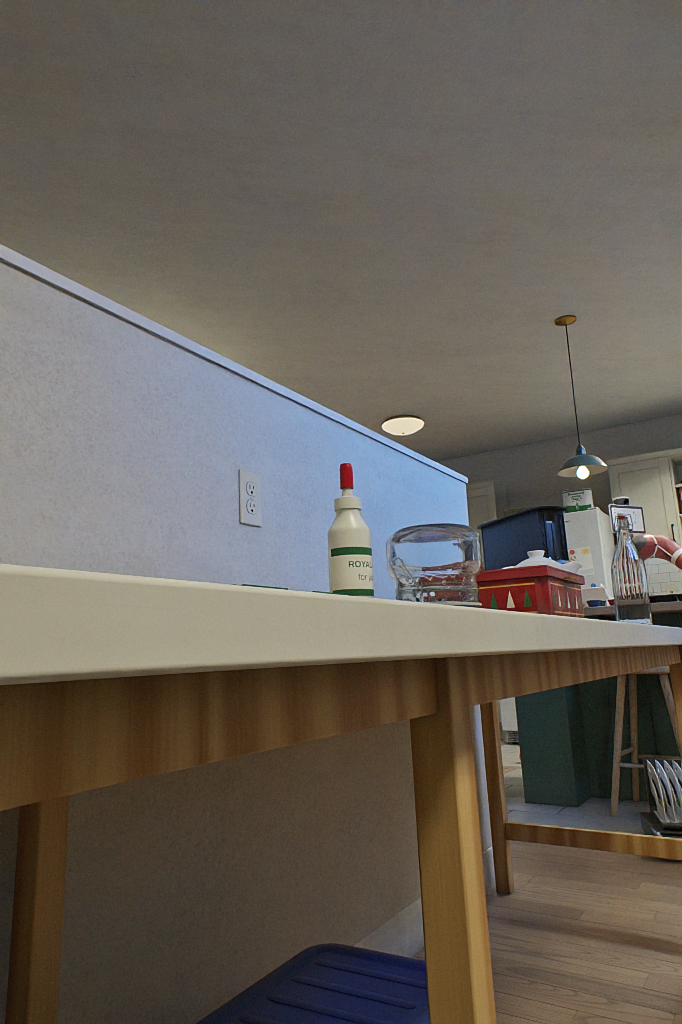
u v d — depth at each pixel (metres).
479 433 6.199
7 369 1.042
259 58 2.263
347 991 1.050
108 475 1.171
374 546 1.916
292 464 1.636
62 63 2.259
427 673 0.628
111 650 0.254
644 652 1.553
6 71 2.284
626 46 2.290
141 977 1.091
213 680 0.396
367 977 1.096
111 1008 1.041
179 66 2.282
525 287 3.737
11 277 1.071
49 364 1.105
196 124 2.521
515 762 4.644
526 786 3.433
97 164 2.701
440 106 2.488
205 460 1.380
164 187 2.840
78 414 1.137
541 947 1.784
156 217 3.025
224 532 1.397
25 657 0.225
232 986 1.246
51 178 2.770
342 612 0.390
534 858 2.523
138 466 1.230
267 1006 1.022
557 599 0.890
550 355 4.616
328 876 1.526
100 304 1.202
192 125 2.525
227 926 1.255
